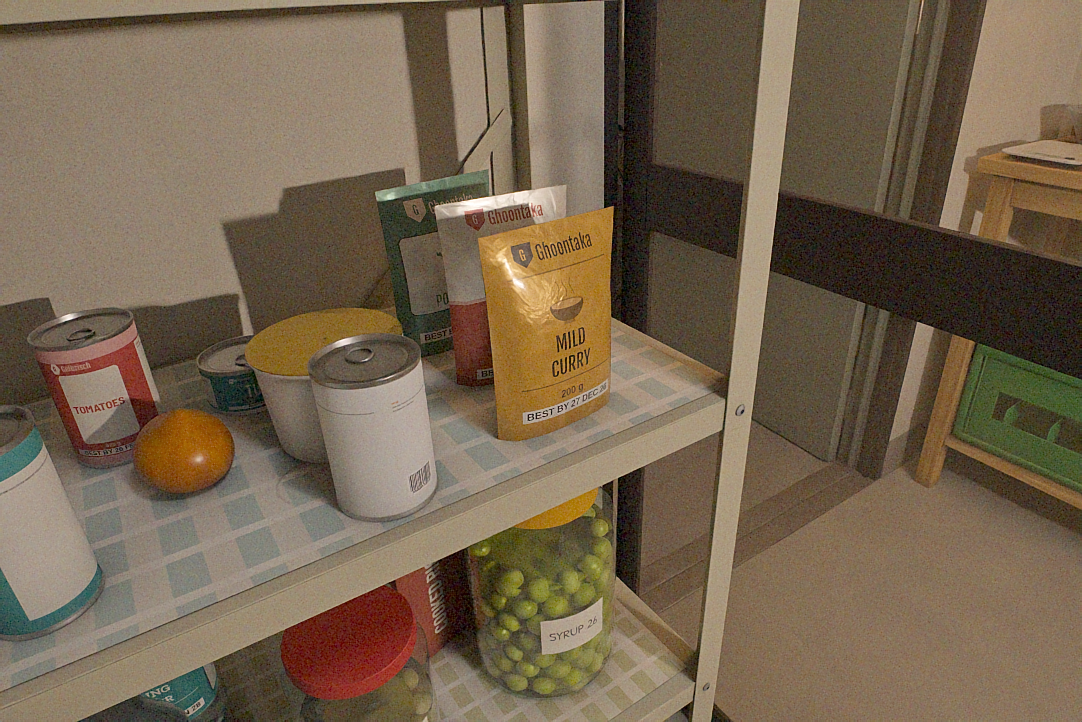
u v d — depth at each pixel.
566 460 0.528
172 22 0.602
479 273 0.587
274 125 0.683
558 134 0.871
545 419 0.549
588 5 0.826
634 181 0.932
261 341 0.536
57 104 0.577
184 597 0.412
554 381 0.537
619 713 0.746
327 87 0.697
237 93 0.653
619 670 0.795
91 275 0.641
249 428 0.583
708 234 0.845
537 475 0.512
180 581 0.424
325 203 0.741
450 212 0.568
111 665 0.372
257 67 0.654
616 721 0.738
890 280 0.657
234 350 0.629
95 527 0.472
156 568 0.435
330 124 0.712
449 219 0.570
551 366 0.530
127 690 0.383
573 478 0.528
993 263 0.571
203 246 0.688
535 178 0.877
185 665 0.399
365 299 0.809
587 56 0.852
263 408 0.608
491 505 0.490
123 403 0.524
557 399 0.546
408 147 0.769
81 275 0.636
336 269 0.775
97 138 0.603
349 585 0.445
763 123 0.494
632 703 0.756
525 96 0.787
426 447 0.473
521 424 0.544
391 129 0.750
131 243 0.650
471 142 0.809
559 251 0.515
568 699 0.763
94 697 0.373
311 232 0.744
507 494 0.495
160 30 0.599
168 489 0.484
